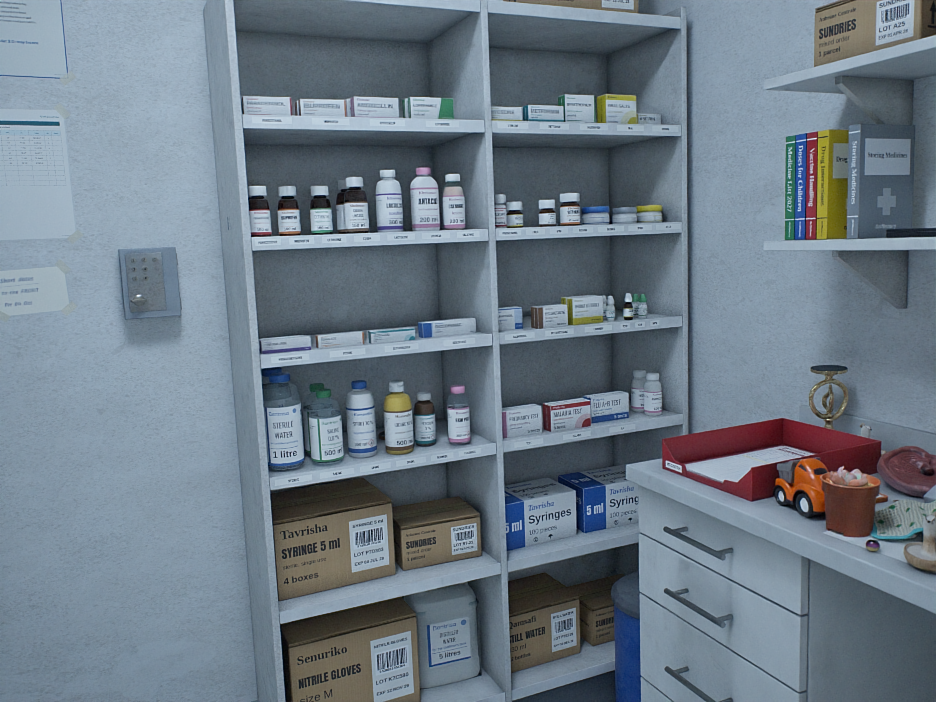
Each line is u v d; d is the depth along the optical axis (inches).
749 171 80.17
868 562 46.78
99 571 79.52
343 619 80.09
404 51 86.39
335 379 86.97
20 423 75.34
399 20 77.82
